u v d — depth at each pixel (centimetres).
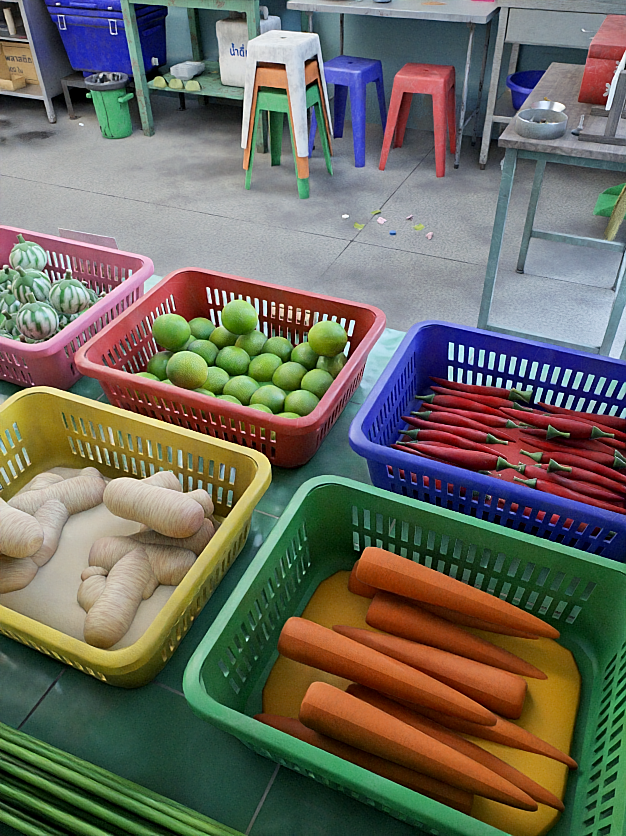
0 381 88.2
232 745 53.0
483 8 322.5
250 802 50.0
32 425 73.1
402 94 345.1
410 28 384.3
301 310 86.8
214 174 370.0
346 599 60.7
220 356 84.0
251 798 50.2
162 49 423.3
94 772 48.4
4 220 332.4
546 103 200.2
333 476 61.8
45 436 74.3
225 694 52.0
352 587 60.7
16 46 434.5
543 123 188.5
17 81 437.6
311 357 83.6
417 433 73.9
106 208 340.4
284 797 50.2
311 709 48.4
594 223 317.5
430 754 46.5
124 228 323.3
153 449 69.4
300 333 88.6
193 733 53.8
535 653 56.4
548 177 358.1
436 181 357.1
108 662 48.6
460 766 46.1
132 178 368.1
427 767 46.4
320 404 69.4
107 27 396.6
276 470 75.2
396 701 52.6
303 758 43.5
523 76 359.6
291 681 55.0
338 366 82.8
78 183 364.5
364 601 60.4
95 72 423.2
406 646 55.7
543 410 79.9
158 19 410.4
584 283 277.6
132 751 52.9
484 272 285.8
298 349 84.4
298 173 336.3
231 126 426.8
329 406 69.6
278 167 375.6
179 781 51.1
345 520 63.1
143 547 62.1
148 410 77.5
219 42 380.8
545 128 180.1
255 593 54.3
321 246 305.9
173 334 81.4
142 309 85.1
